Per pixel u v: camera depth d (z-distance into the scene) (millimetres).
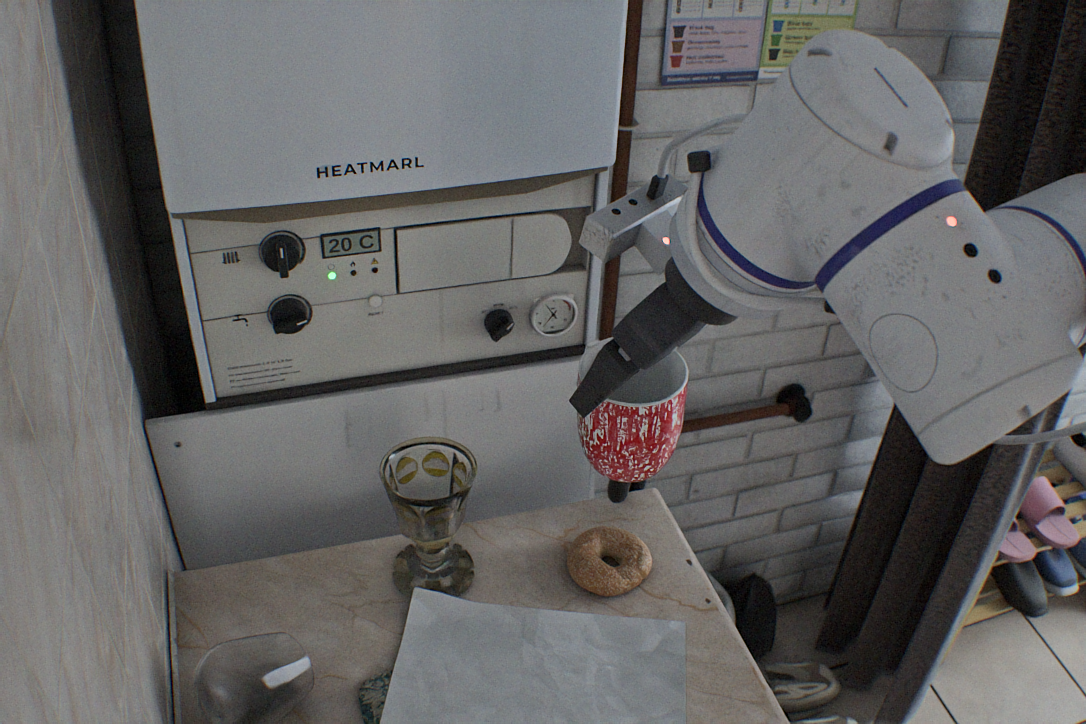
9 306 532
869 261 486
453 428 1133
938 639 1692
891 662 1945
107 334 863
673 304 642
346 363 1052
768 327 1632
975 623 2114
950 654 2042
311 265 970
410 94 851
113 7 1026
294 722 861
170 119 808
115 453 816
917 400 488
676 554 1056
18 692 428
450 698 888
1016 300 464
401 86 843
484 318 1073
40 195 644
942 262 469
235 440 1049
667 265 649
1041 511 1877
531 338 1108
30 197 614
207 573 1000
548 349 1124
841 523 2041
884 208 480
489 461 1180
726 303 596
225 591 982
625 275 1486
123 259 1022
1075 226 518
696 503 1852
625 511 1107
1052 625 2106
